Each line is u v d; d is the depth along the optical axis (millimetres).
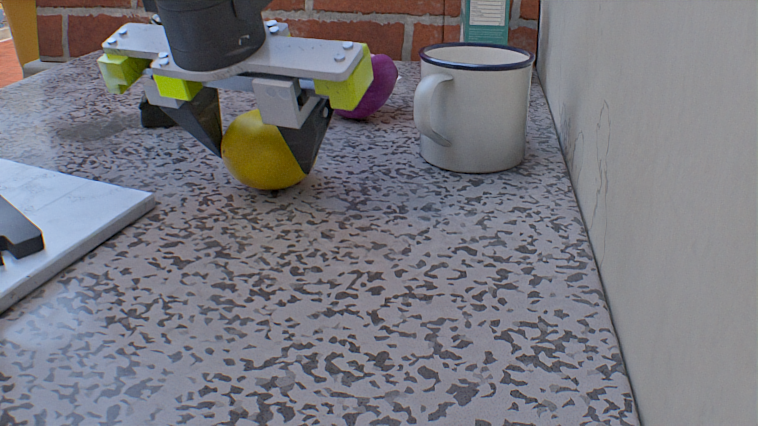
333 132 542
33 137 478
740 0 169
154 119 520
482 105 451
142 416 204
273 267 323
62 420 191
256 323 273
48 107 562
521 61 459
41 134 487
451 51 517
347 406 226
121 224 342
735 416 145
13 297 254
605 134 361
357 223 380
